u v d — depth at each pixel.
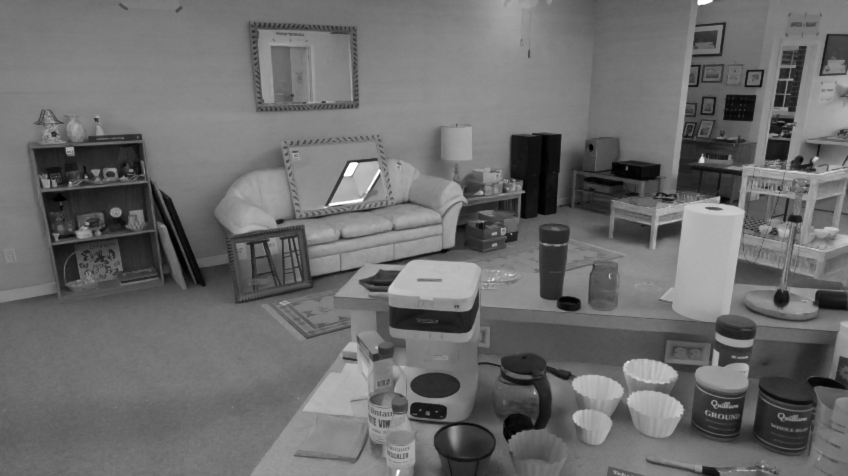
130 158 4.947
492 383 1.609
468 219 6.803
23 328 4.246
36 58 4.517
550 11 7.188
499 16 6.785
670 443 1.350
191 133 5.227
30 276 4.805
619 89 7.492
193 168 5.301
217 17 5.139
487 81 6.896
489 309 1.704
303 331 4.119
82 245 4.912
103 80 4.780
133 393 3.363
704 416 1.365
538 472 1.191
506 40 6.917
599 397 1.521
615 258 5.705
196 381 3.482
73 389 3.417
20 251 4.731
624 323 1.638
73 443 2.921
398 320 1.380
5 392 3.400
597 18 7.606
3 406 3.258
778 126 10.892
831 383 1.441
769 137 8.998
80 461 2.786
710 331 1.598
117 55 4.795
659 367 1.559
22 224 4.698
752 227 5.129
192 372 3.588
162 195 4.871
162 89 5.025
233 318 4.372
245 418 3.103
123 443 2.913
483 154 7.105
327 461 1.293
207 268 5.506
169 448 2.867
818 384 1.455
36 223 4.747
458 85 6.682
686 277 1.601
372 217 5.457
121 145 4.924
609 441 1.357
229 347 3.909
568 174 7.998
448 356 1.580
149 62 4.929
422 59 6.350
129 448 2.873
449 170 6.877
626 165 7.003
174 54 5.018
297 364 3.670
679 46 6.746
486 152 7.124
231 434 2.968
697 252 1.562
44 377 3.558
